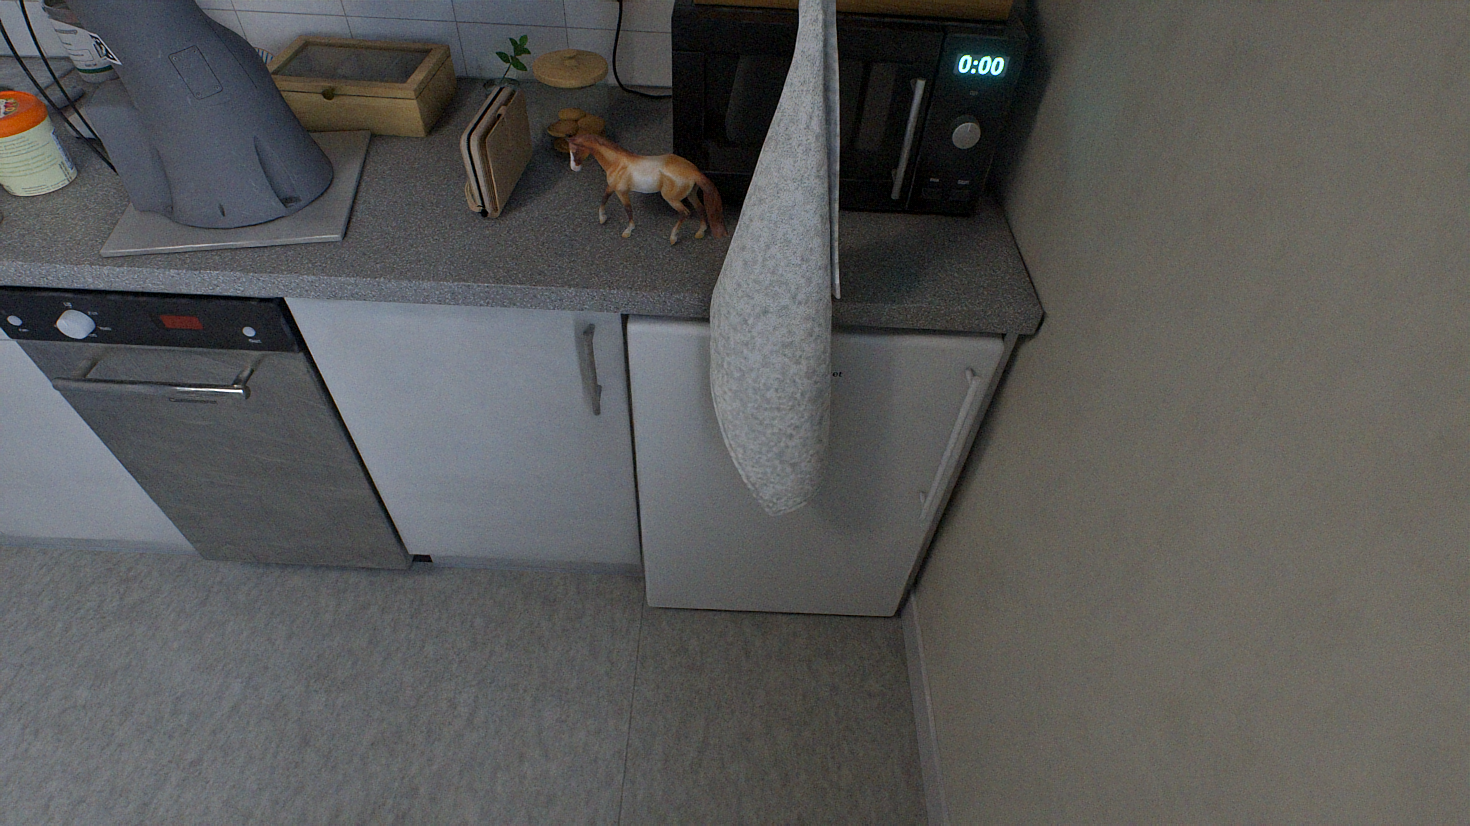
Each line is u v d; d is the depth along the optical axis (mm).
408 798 1426
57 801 1392
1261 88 638
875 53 997
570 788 1452
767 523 1424
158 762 1446
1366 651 510
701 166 1124
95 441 1353
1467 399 448
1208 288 698
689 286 1042
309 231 1072
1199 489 698
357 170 1185
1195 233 722
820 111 767
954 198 1148
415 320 1128
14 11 1366
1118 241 865
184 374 1205
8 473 1429
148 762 1445
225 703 1527
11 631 1606
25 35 1398
